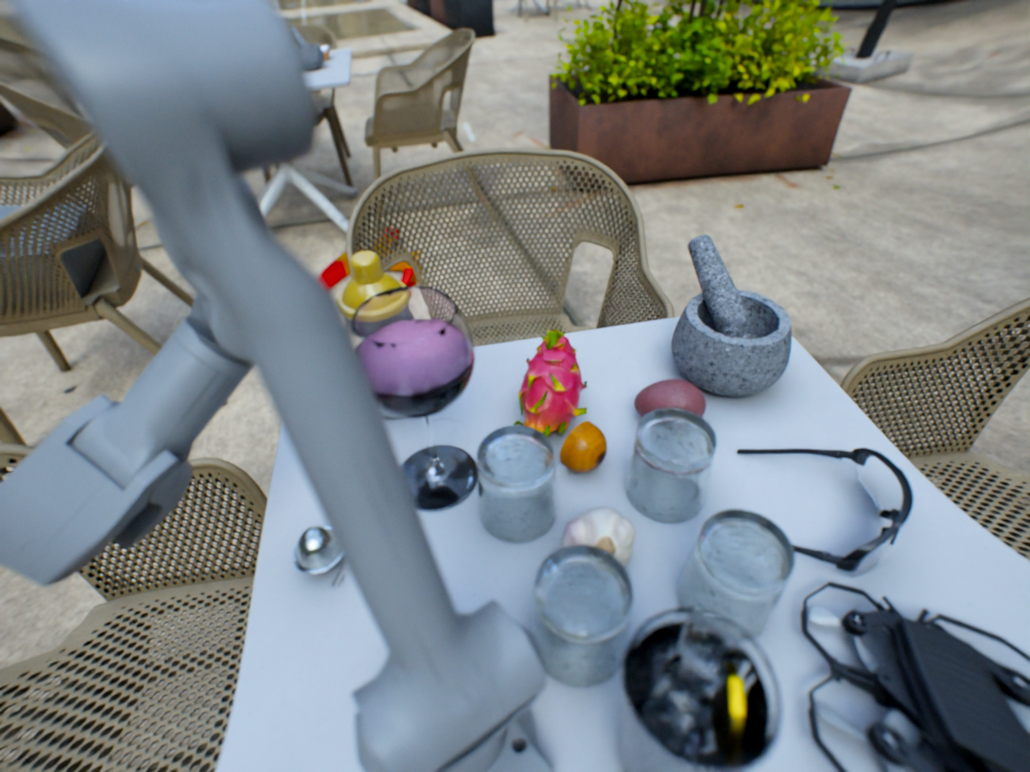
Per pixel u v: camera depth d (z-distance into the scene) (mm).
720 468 599
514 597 498
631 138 2861
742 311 653
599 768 391
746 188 2969
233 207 209
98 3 179
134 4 184
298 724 422
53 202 1290
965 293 2114
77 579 1347
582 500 575
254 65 194
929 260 2319
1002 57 4465
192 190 199
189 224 206
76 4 176
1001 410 1636
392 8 9648
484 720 319
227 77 191
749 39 2662
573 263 2432
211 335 445
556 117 3243
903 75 4609
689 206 2821
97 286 1577
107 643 774
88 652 768
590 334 797
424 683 305
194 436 441
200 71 186
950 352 875
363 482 260
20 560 405
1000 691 392
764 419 651
